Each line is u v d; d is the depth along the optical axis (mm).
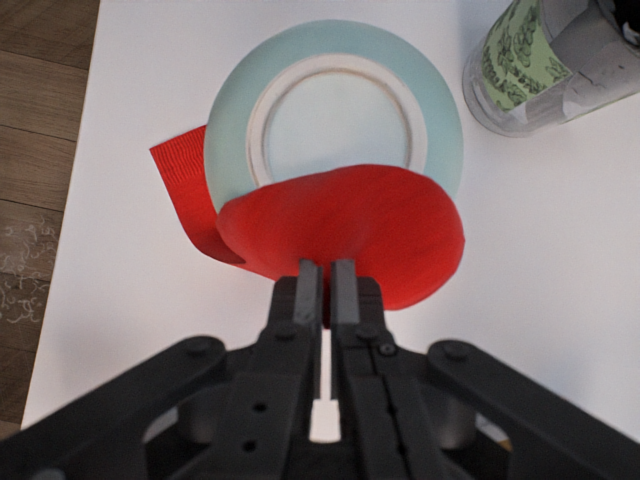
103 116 367
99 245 369
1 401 1151
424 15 365
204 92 367
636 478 98
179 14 366
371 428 100
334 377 147
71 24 1133
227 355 136
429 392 126
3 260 1145
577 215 368
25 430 108
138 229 369
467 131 367
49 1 1132
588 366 370
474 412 128
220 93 211
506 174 367
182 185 366
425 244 186
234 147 199
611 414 371
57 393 372
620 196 367
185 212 364
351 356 127
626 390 370
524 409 112
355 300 150
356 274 181
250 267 304
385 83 191
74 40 1134
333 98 196
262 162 192
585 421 110
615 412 371
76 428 108
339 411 139
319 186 181
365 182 182
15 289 1145
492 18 365
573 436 106
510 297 369
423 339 370
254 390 109
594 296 369
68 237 369
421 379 128
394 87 191
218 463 93
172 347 130
